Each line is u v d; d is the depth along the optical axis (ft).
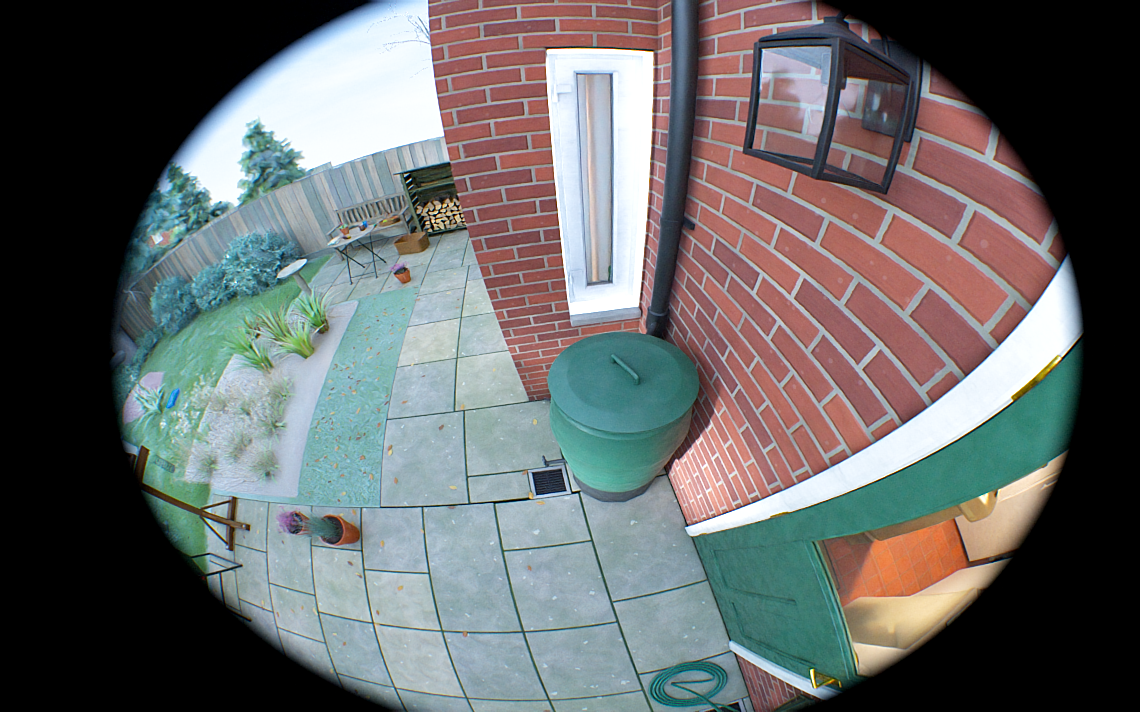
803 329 1.921
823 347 1.764
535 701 2.226
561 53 2.154
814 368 1.879
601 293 5.471
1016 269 0.480
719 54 1.380
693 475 4.549
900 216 0.964
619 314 5.393
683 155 2.374
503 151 2.909
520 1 1.237
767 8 0.656
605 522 5.265
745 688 2.180
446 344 8.762
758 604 2.578
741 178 2.021
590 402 2.851
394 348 8.695
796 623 1.821
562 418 3.089
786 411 2.248
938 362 0.964
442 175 13.096
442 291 10.795
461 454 6.301
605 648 3.298
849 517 1.525
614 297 5.666
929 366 1.018
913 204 0.864
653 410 2.779
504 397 7.419
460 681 2.438
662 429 2.898
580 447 3.188
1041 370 0.414
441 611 3.688
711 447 3.772
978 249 0.632
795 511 2.147
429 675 2.411
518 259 4.227
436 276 11.577
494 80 2.125
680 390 2.933
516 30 1.603
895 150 0.676
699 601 3.947
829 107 0.564
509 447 6.460
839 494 1.655
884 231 1.092
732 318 2.801
